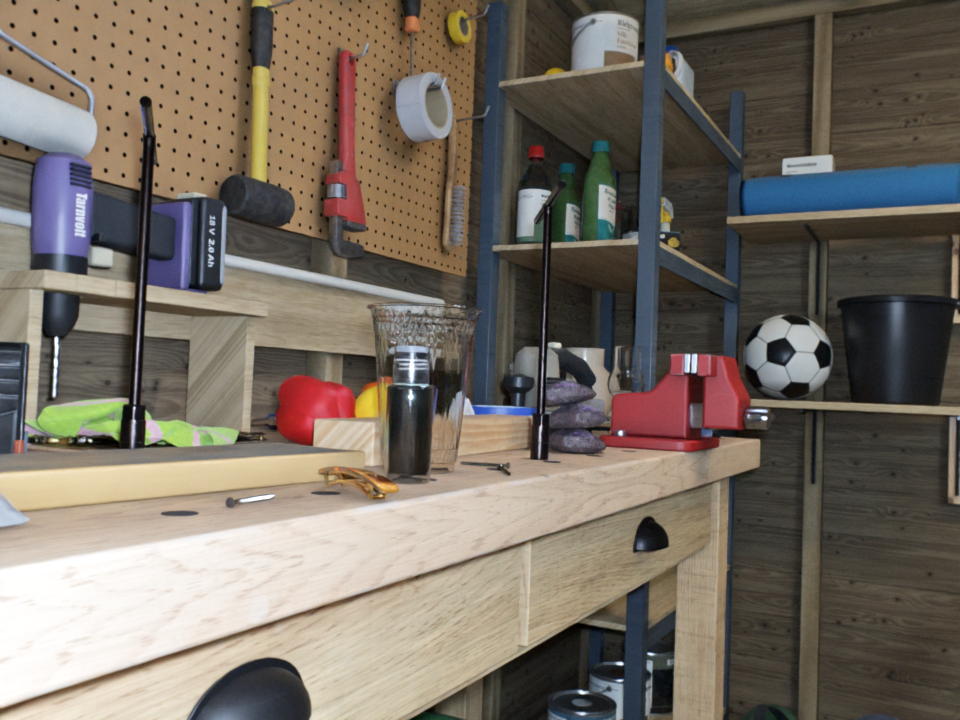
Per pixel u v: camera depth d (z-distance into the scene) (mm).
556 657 2460
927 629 2227
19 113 889
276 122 1311
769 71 2489
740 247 2423
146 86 1099
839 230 2206
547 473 751
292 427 861
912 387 2008
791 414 2410
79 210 924
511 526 671
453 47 1770
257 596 425
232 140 1232
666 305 2593
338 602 573
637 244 1745
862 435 2323
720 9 2525
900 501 2272
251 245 1365
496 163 1907
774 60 2485
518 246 1868
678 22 2577
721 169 2538
